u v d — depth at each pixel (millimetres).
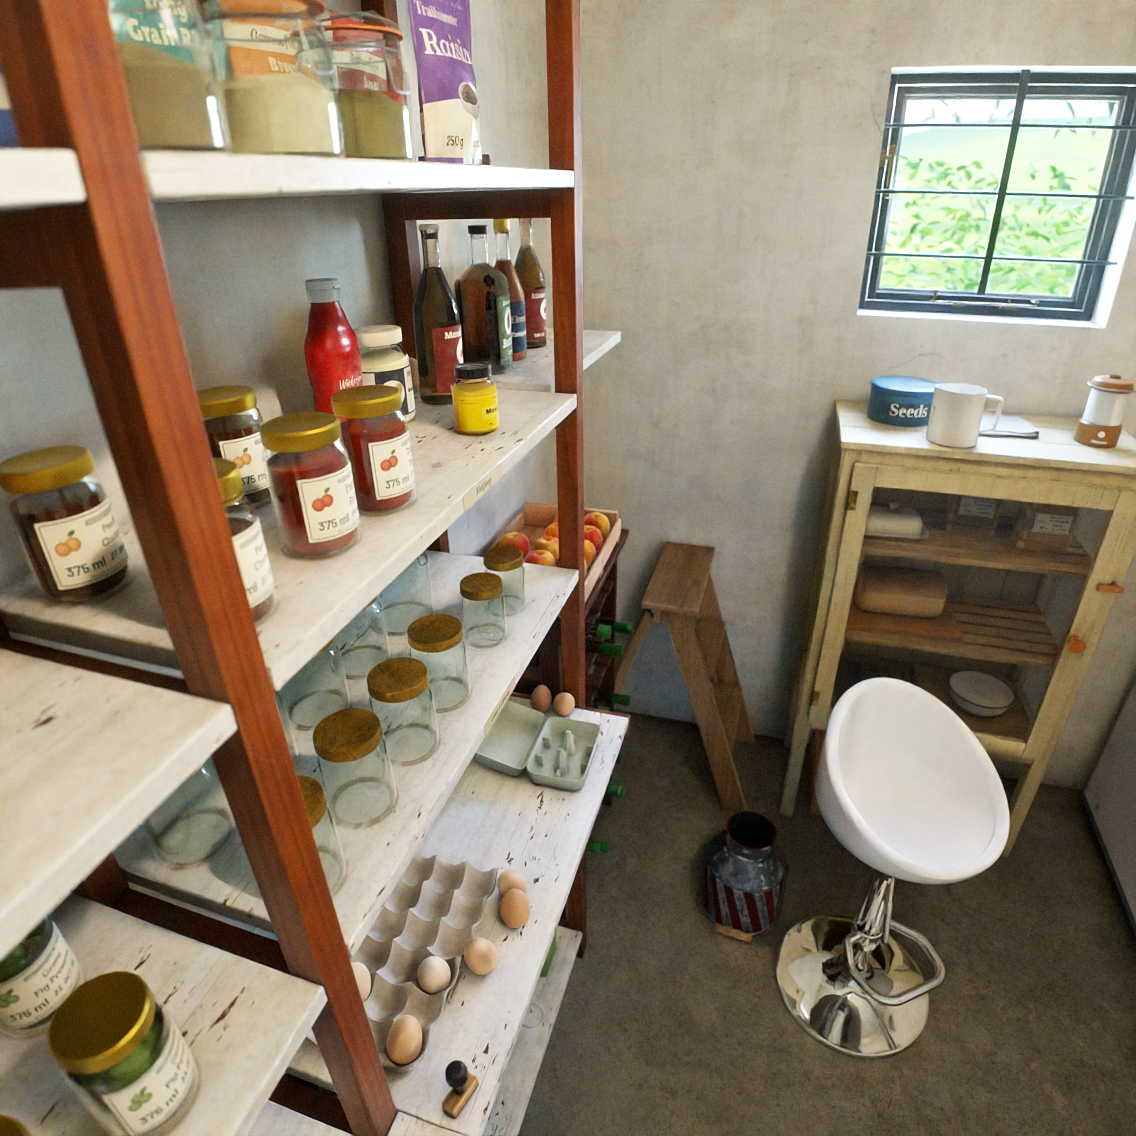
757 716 2554
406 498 734
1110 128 1541
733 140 1765
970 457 1577
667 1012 1704
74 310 352
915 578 1918
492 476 837
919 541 1820
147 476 389
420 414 1044
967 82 1639
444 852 1123
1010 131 1601
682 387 2096
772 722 2546
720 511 2239
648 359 2089
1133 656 2045
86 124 311
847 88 1641
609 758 1305
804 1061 1590
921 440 1643
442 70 704
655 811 2276
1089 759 2238
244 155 407
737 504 2211
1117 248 1665
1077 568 1676
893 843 1387
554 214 1016
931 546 1796
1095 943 1808
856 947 1653
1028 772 1912
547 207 1017
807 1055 1601
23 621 564
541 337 1450
